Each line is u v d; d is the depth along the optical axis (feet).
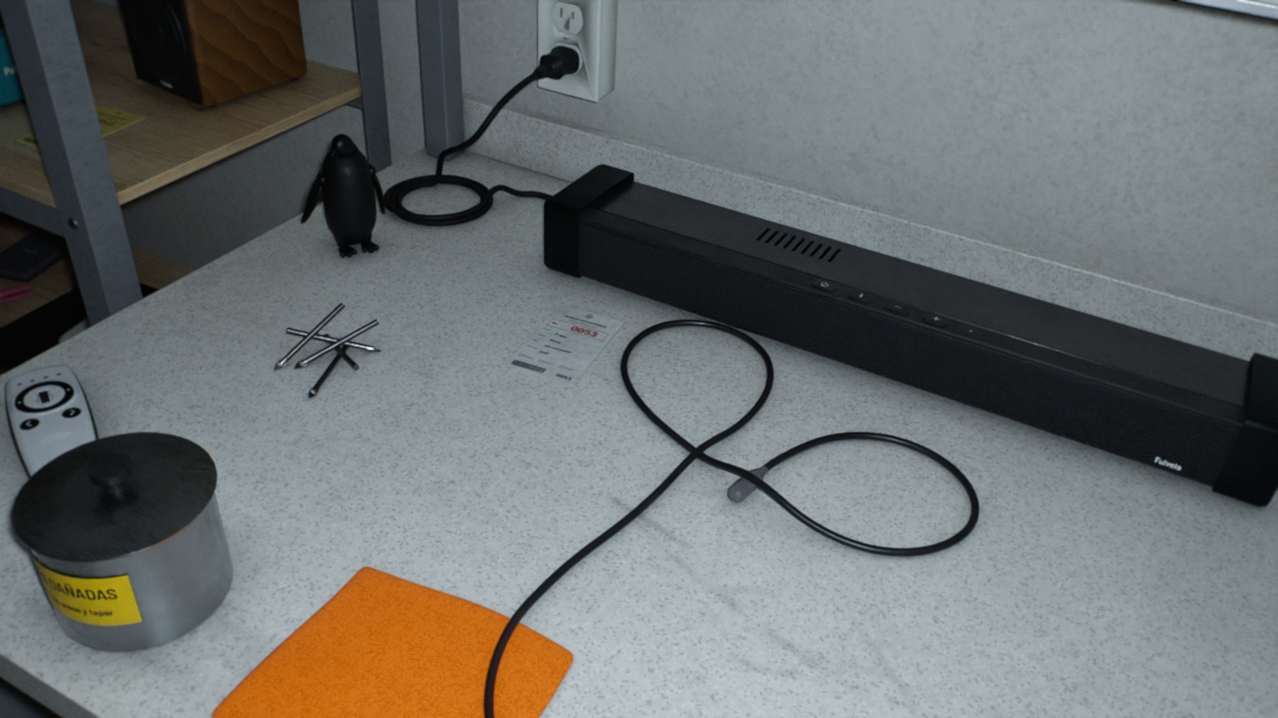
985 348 2.593
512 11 3.564
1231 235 2.816
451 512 2.300
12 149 3.178
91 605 1.872
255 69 3.557
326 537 2.218
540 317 2.945
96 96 3.535
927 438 2.601
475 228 3.340
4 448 2.386
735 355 2.847
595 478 2.415
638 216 3.029
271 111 3.508
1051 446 2.602
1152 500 2.458
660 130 3.512
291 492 2.323
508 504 2.330
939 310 2.702
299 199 4.548
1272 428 2.337
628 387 2.676
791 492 2.413
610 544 2.248
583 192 3.075
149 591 1.888
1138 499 2.458
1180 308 2.849
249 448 2.433
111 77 3.676
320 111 3.597
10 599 2.036
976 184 3.085
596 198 3.051
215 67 3.430
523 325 2.908
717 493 2.397
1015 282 3.040
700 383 2.735
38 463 2.255
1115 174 2.884
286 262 3.110
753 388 2.730
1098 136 2.857
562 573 2.151
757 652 2.035
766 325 2.864
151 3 3.347
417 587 2.104
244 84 3.544
